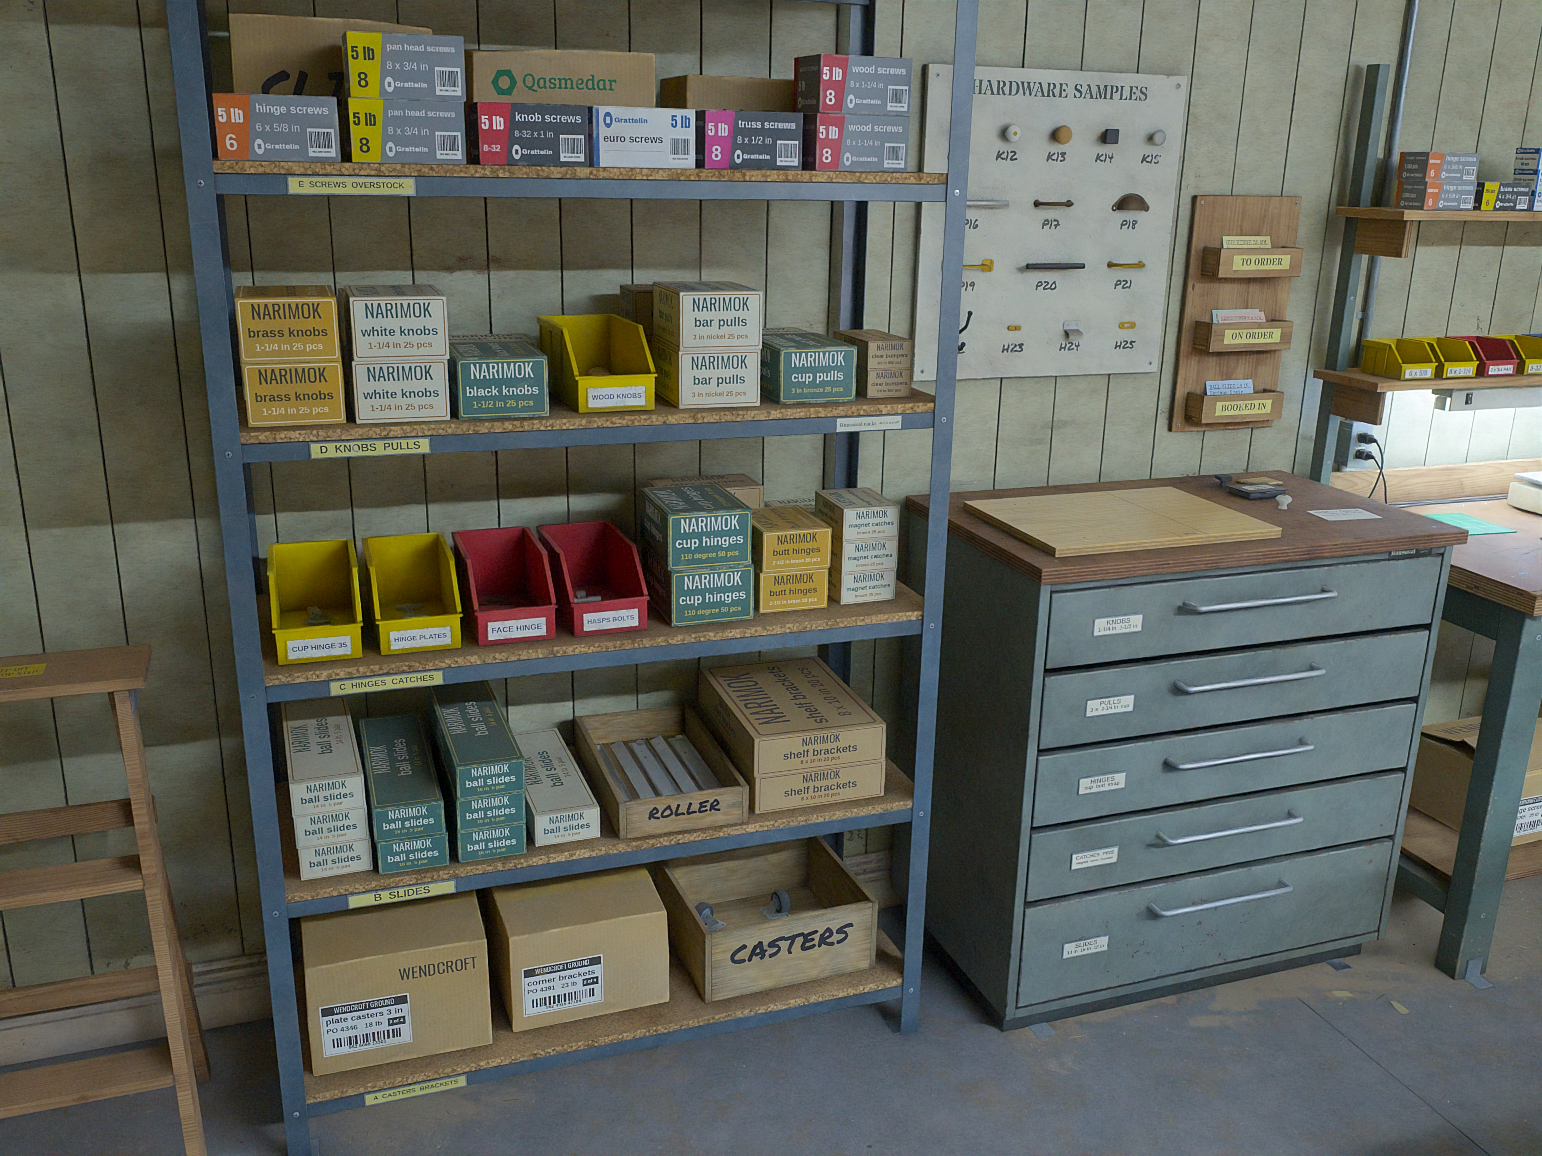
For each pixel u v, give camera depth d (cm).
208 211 188.7
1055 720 252.2
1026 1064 266.2
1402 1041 275.7
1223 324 299.6
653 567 244.3
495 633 224.9
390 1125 245.8
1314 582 264.1
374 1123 246.2
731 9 251.7
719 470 277.2
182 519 244.6
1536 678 277.5
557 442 215.4
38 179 221.8
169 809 258.8
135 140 225.0
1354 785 284.0
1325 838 285.6
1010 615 253.6
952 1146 243.6
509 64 218.4
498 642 225.6
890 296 279.4
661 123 213.8
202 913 266.9
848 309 272.5
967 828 278.0
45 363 229.9
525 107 204.1
